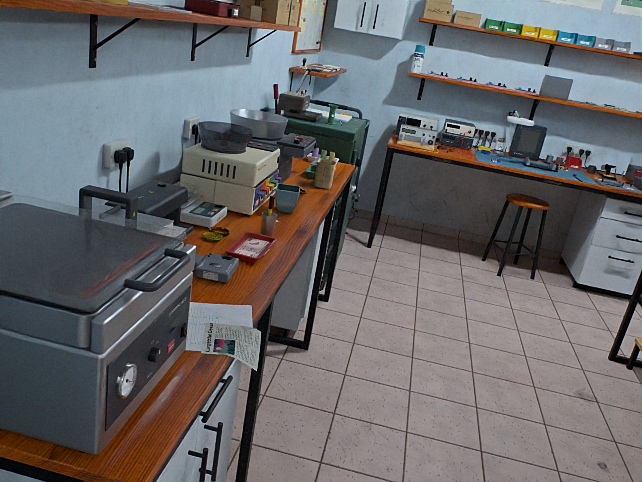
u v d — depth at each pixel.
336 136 3.157
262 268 1.644
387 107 4.623
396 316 3.309
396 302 3.488
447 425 2.438
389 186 4.820
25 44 1.290
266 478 1.991
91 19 1.506
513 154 4.384
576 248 4.324
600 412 2.727
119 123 1.771
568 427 2.570
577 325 3.608
